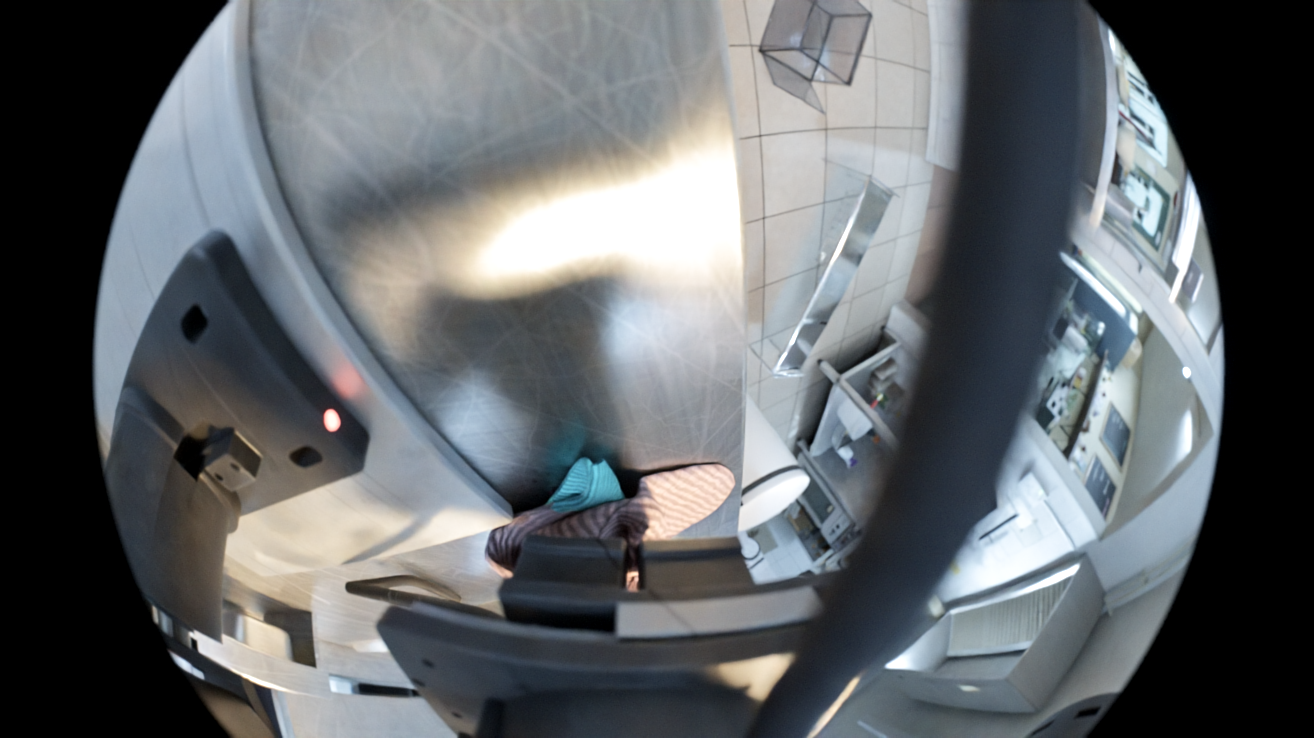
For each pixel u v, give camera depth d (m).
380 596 0.096
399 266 0.062
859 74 0.822
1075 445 1.183
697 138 0.070
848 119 0.951
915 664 1.547
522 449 0.117
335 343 0.055
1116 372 1.434
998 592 1.274
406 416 0.078
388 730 0.199
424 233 0.060
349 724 0.146
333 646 0.239
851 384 1.877
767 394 1.934
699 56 0.055
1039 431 1.065
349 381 0.062
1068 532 0.772
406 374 0.079
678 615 0.054
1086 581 0.499
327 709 0.134
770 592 0.059
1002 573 1.280
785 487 0.979
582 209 0.072
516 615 0.056
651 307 0.098
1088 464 1.186
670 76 0.057
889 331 1.941
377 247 0.057
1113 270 0.428
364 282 0.060
